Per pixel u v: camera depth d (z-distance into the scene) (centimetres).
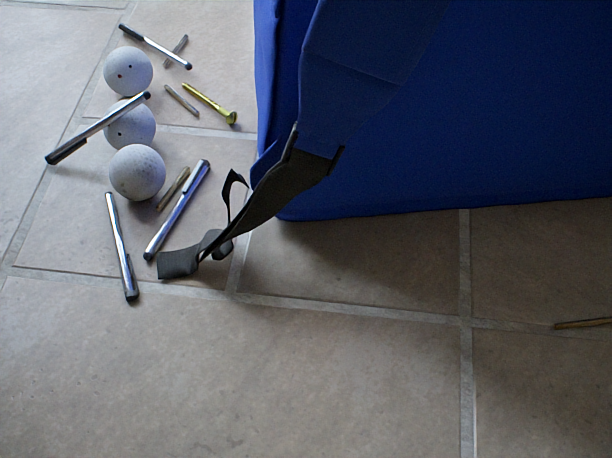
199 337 51.2
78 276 54.3
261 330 51.7
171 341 50.9
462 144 53.1
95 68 69.7
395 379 49.5
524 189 58.0
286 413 47.7
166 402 48.0
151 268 54.9
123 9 75.9
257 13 52.8
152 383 48.9
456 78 48.5
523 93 50.2
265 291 53.8
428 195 57.2
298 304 53.2
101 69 69.6
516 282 54.8
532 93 50.3
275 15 44.0
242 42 72.6
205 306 52.8
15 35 72.7
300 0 43.1
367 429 47.2
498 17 45.3
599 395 49.0
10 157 61.9
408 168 54.2
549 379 49.7
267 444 46.4
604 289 54.6
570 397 48.9
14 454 45.4
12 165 61.3
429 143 52.5
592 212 59.4
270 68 47.3
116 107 60.0
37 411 47.3
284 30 44.8
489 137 52.9
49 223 57.4
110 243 56.3
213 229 53.9
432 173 55.0
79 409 47.5
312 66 41.3
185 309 52.6
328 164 47.5
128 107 58.6
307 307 53.1
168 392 48.5
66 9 75.8
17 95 66.9
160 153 62.5
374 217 58.5
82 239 56.4
